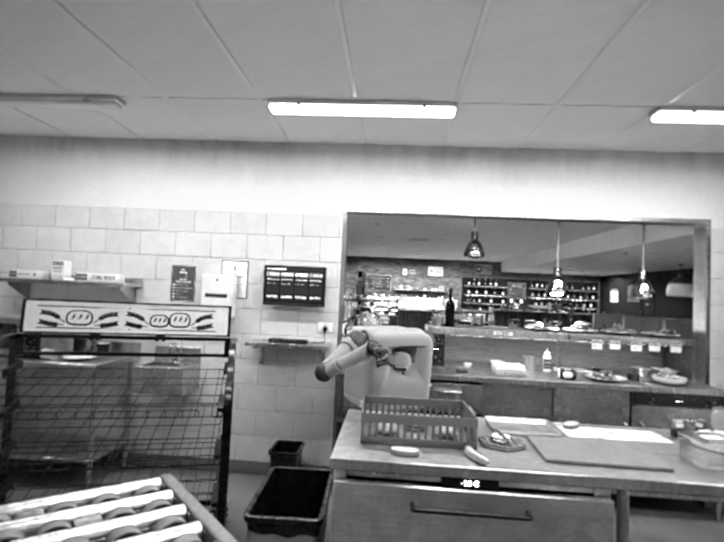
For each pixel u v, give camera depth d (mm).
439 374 3502
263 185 3949
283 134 3743
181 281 3949
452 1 1958
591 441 2013
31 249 4054
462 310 19623
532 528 1667
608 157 3777
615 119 3133
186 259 3960
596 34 2149
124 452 3831
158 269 3972
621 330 4036
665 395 3384
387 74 2638
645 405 3410
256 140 3935
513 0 1932
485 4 1963
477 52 2356
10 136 4119
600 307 19464
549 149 3810
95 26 2281
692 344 3758
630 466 1739
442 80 2680
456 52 2366
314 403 3830
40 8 2147
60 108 3225
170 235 3980
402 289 19859
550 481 1660
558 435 2092
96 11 2153
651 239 8291
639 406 3389
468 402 3478
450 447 1879
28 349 3489
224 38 2335
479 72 2565
